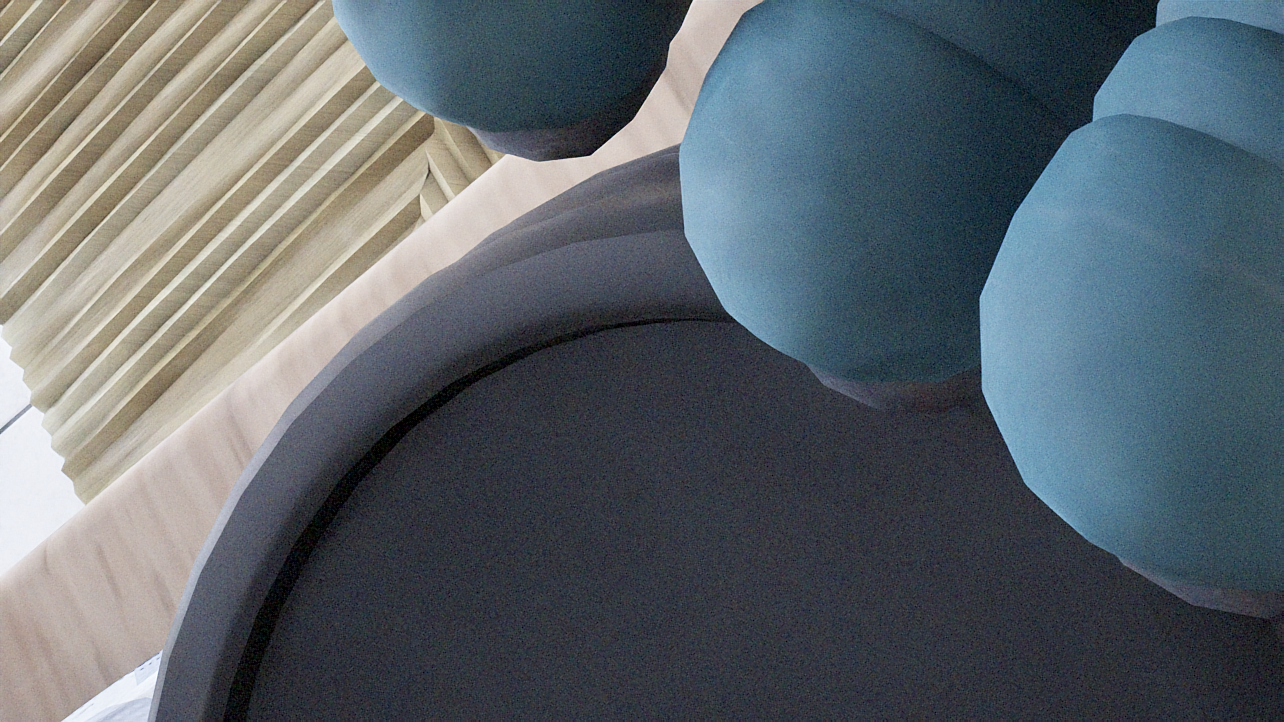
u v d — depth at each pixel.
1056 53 0.077
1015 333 0.065
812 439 0.099
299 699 0.110
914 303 0.077
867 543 0.097
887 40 0.077
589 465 0.104
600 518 0.104
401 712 0.107
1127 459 0.062
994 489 0.095
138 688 0.223
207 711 0.110
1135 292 0.062
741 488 0.100
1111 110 0.067
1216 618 0.087
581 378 0.105
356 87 0.616
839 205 0.076
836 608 0.097
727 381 0.101
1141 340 0.061
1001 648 0.093
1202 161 0.062
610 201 0.106
